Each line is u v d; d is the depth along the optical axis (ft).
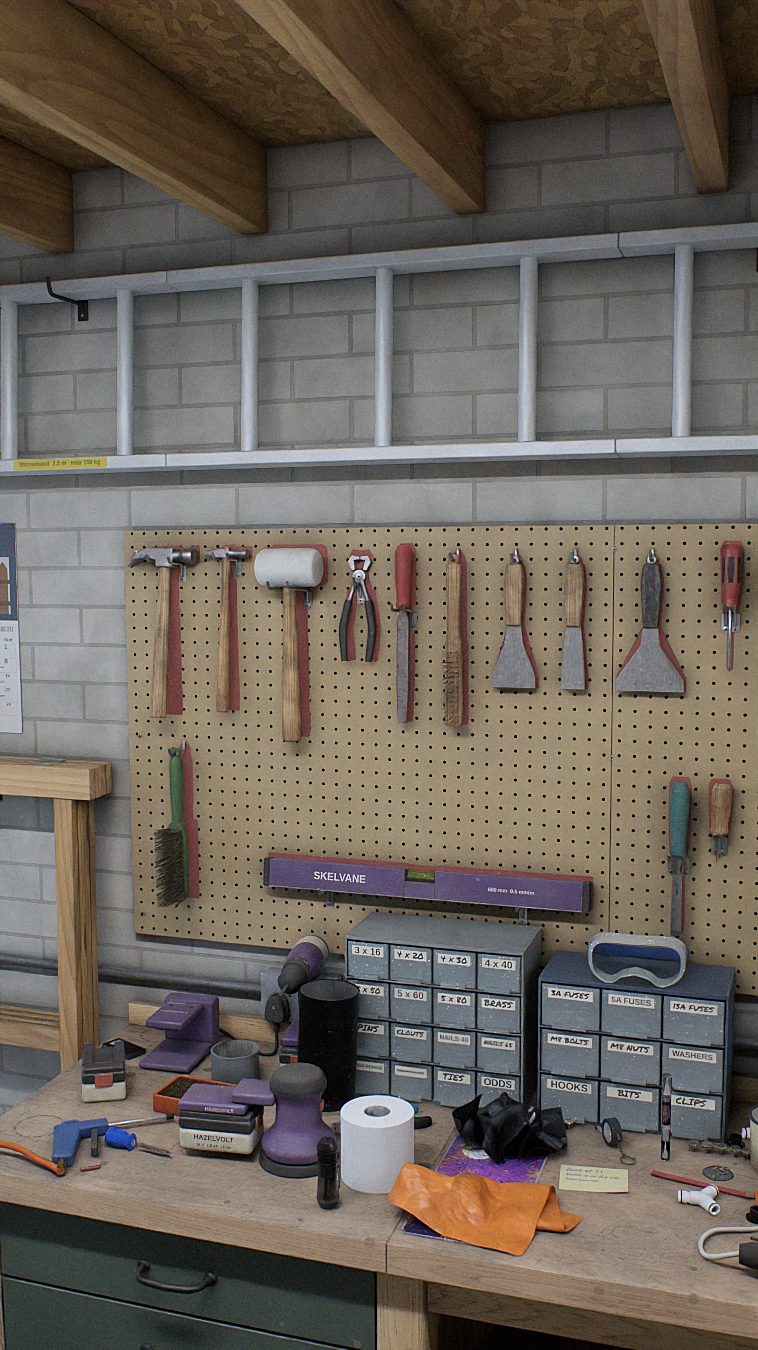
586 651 6.997
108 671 8.068
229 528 7.702
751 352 6.644
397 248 7.198
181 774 7.729
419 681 7.323
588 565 6.947
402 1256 5.556
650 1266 5.370
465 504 7.218
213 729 7.778
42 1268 6.322
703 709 6.824
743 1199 5.918
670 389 6.795
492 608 7.143
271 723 7.649
